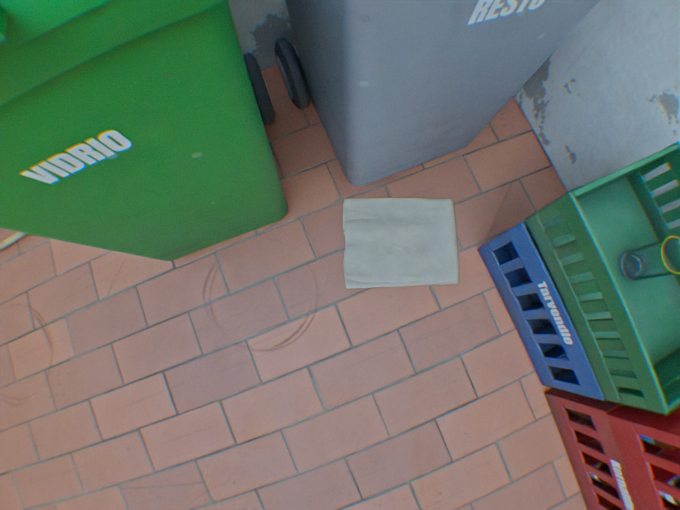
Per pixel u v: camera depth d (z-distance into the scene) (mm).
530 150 1052
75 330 964
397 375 942
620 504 692
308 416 924
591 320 633
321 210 1021
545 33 510
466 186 1032
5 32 166
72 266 998
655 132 667
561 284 685
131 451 905
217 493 887
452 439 911
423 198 1014
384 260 987
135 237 686
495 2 396
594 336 641
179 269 995
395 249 995
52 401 926
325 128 987
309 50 693
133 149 407
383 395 933
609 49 688
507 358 946
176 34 273
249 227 930
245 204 751
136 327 966
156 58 289
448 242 990
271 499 885
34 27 187
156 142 414
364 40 399
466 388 934
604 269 550
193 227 765
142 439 913
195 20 268
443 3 371
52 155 347
